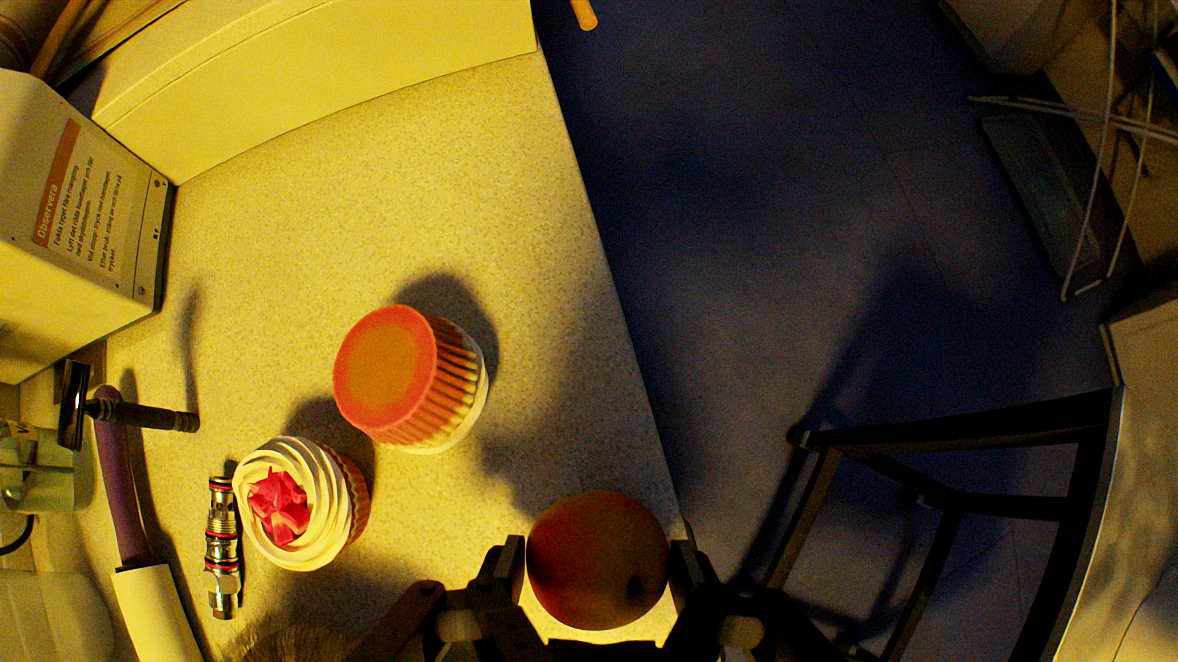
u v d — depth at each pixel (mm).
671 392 1023
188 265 252
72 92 183
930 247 1117
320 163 269
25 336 170
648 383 1029
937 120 1242
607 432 225
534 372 233
